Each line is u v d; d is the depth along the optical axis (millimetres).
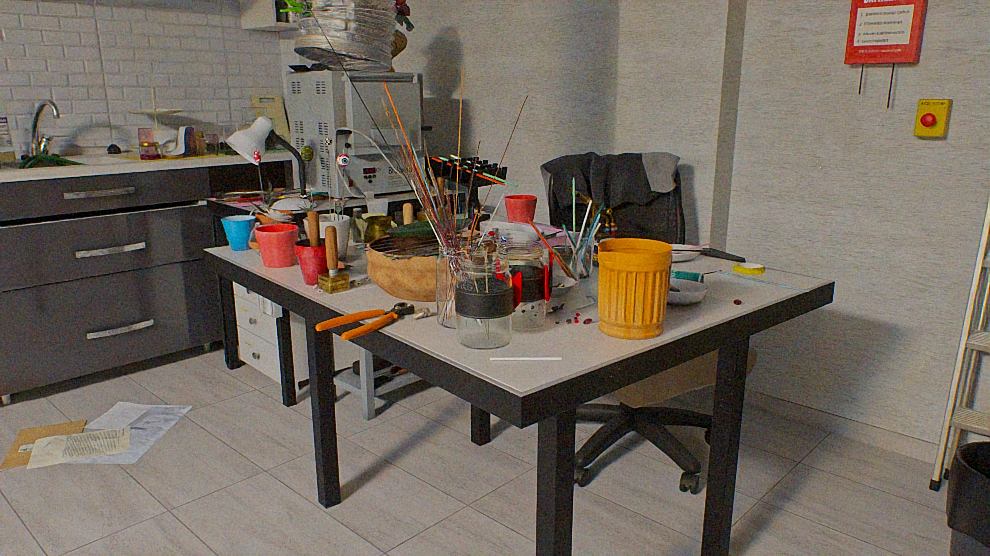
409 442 2482
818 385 2564
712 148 2522
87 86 3228
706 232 2599
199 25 3539
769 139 2518
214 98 3659
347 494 2162
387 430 2569
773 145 2512
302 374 2903
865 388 2454
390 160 3010
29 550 1899
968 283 2185
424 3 3567
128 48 3323
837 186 2392
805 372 2588
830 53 2329
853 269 2407
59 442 2461
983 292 2111
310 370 2001
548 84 3135
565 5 2996
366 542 1933
